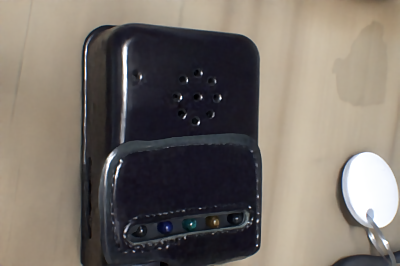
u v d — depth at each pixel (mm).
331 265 277
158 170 187
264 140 248
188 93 193
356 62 279
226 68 202
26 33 187
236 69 205
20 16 186
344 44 273
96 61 188
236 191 206
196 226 198
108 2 203
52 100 194
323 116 268
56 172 196
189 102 194
